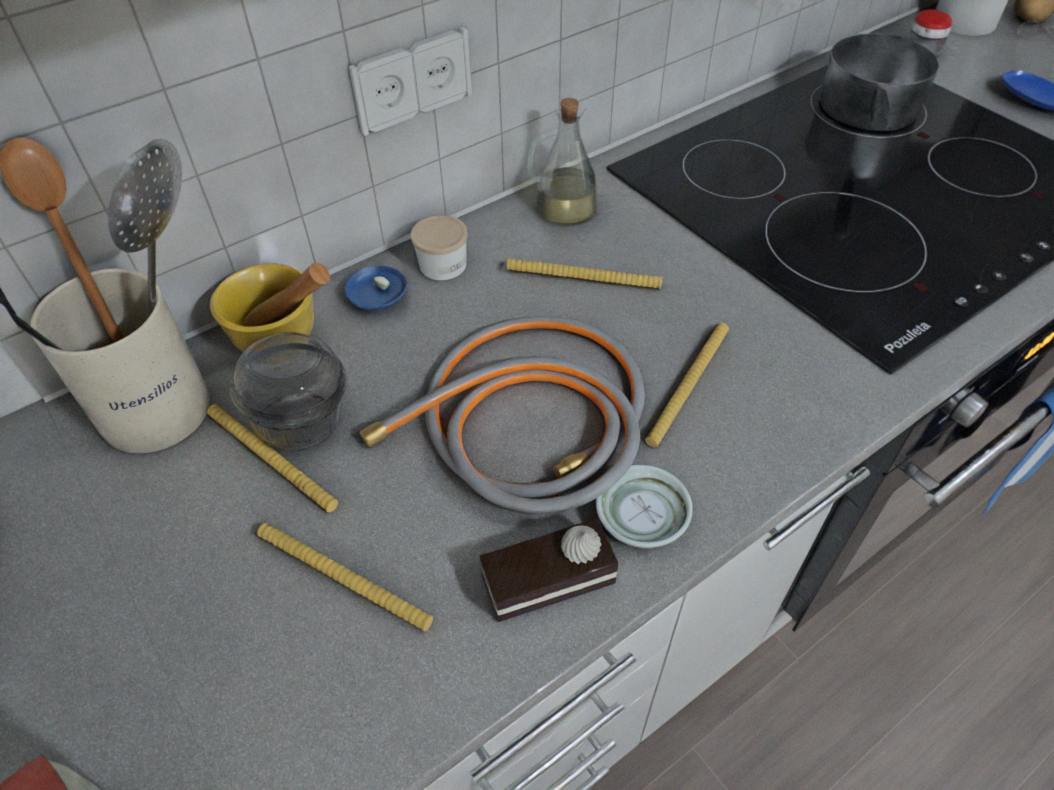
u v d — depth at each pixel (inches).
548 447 34.64
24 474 34.16
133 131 31.64
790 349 38.11
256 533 32.13
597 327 39.24
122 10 28.78
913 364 37.38
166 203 28.56
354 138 37.88
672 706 53.63
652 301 40.36
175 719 27.50
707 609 42.15
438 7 36.22
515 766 38.72
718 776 59.09
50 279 33.38
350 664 28.64
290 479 33.26
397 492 33.28
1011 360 40.94
